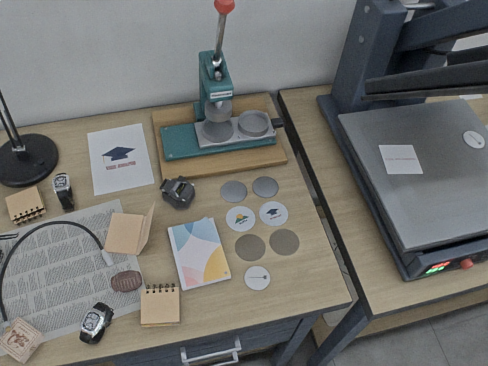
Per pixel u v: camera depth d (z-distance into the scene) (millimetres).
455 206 883
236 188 1033
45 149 1053
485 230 862
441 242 841
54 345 799
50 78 1024
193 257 906
